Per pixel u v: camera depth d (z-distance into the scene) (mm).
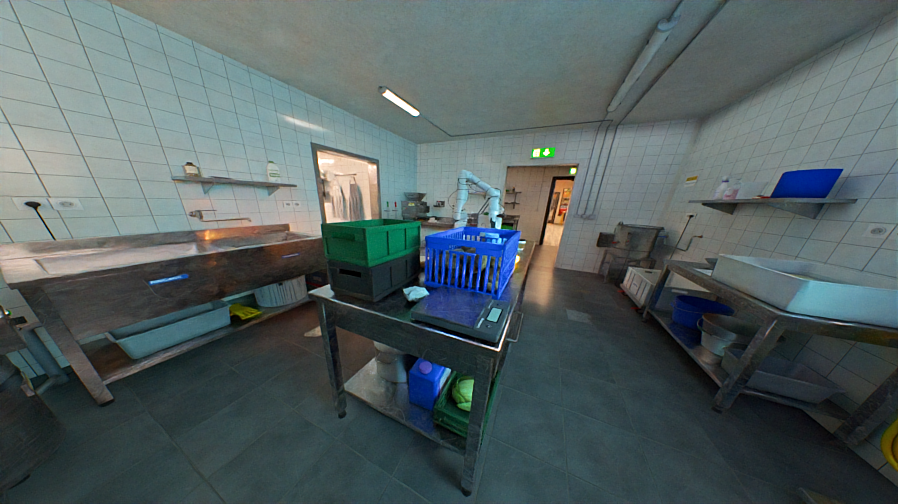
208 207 1647
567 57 1487
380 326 688
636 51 1410
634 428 992
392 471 808
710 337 1306
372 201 3310
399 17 1202
